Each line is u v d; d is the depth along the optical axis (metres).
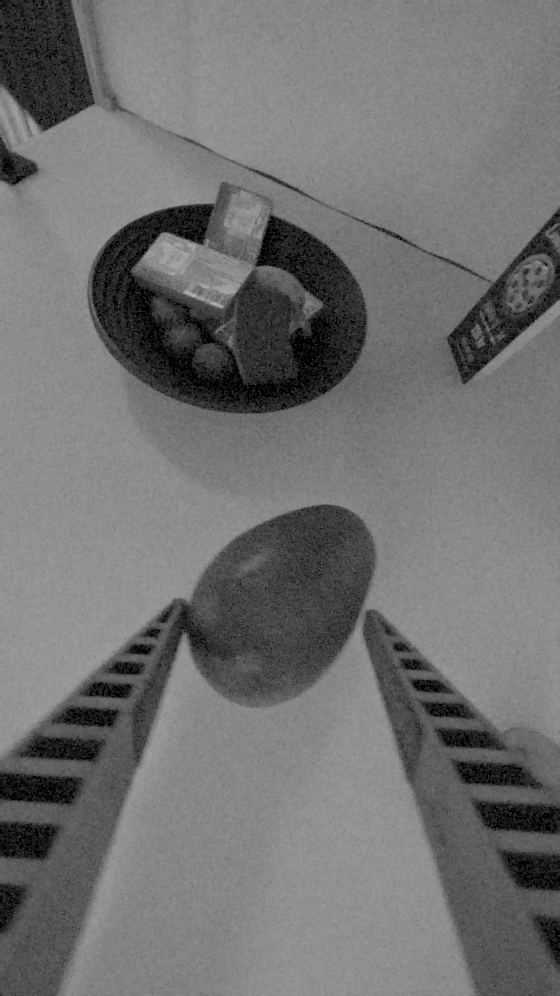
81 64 0.798
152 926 0.248
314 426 0.444
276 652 0.113
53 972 0.058
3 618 0.306
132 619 0.323
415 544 0.402
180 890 0.257
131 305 0.426
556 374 0.565
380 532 0.400
